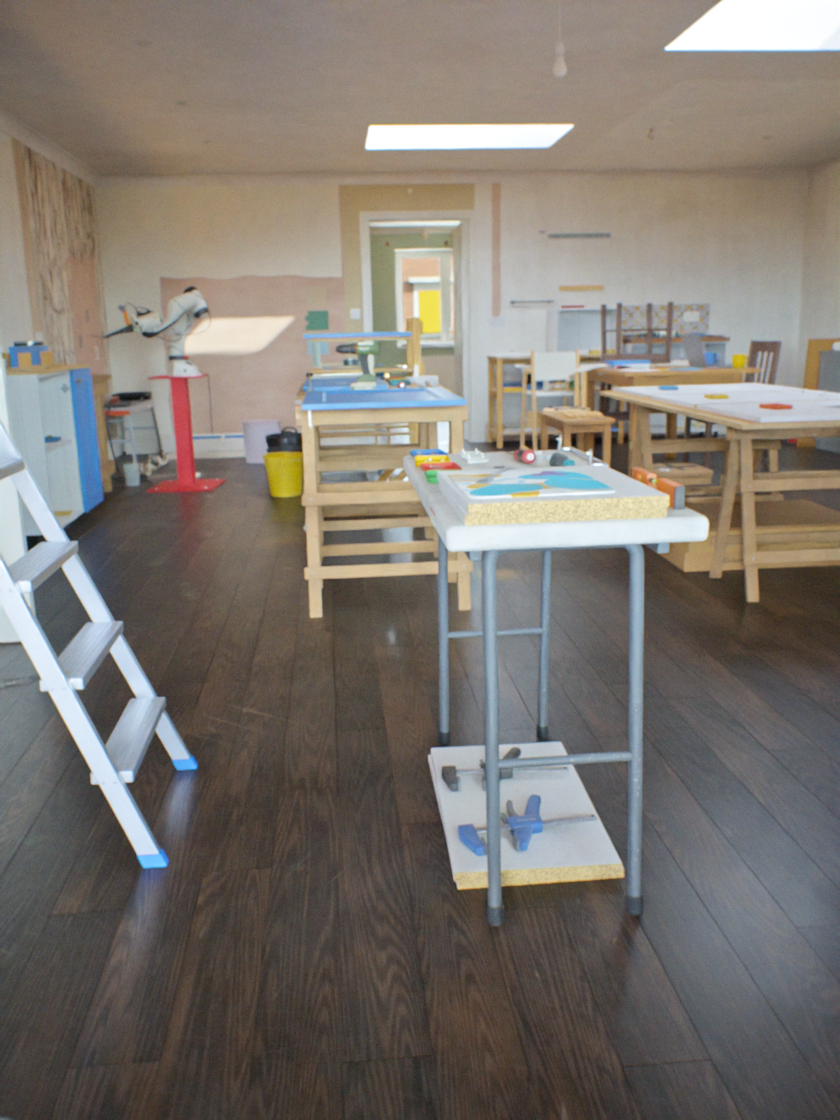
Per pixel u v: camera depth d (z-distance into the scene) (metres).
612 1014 1.490
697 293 8.828
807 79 5.422
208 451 8.727
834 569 4.099
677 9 4.154
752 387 4.870
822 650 3.102
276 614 3.642
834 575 4.003
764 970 1.582
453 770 2.195
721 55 4.889
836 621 3.395
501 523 1.507
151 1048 1.442
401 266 13.030
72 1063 1.416
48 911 1.793
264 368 8.632
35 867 1.943
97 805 2.193
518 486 1.626
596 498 1.512
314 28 4.294
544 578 2.364
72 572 2.197
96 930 1.732
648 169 8.456
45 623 3.599
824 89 5.668
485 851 1.876
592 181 8.510
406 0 3.957
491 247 8.569
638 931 1.692
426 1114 1.309
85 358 7.632
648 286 8.773
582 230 8.607
